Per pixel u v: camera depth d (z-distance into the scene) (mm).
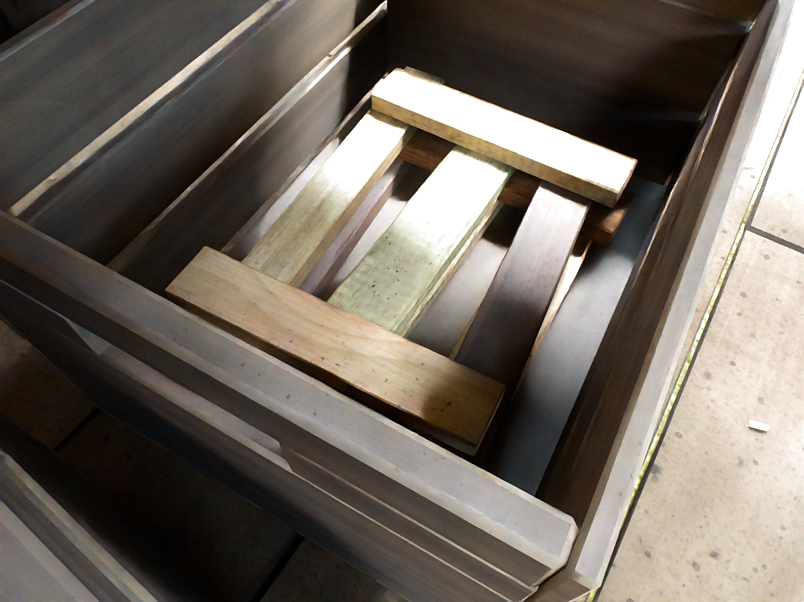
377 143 529
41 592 157
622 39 498
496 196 513
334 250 512
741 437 457
